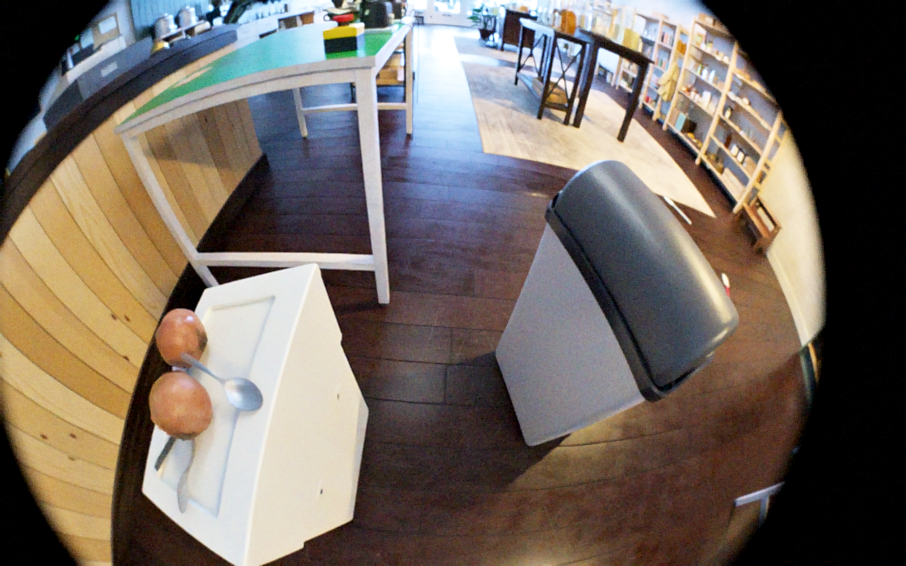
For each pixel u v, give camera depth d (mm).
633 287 348
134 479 634
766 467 481
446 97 2189
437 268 1145
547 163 1610
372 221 746
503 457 772
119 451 603
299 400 324
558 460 752
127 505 553
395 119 1896
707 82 1519
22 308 286
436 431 823
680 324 279
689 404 787
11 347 230
